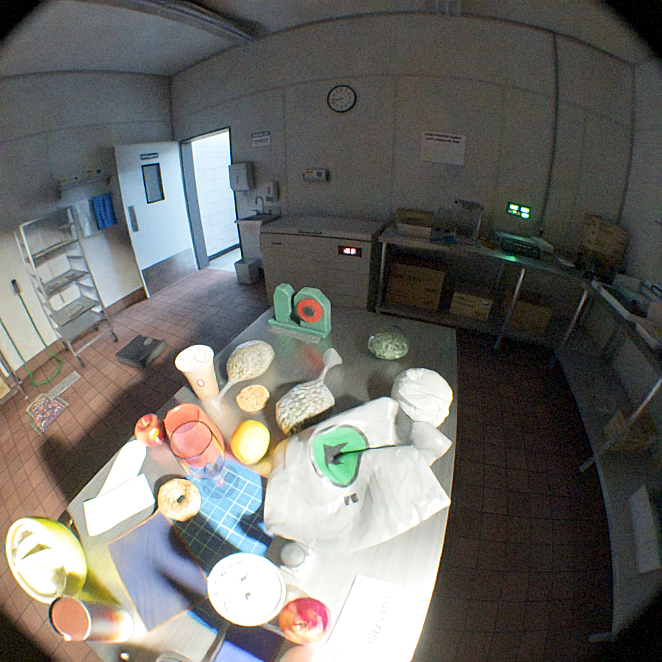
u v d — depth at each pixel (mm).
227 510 383
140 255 2860
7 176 1072
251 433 461
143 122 2303
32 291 1701
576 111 1139
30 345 1747
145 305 2990
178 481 398
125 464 428
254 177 2800
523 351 2115
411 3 1075
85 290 2350
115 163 2120
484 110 1569
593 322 1867
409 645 183
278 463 432
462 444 1389
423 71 1568
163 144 2597
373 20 1377
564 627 332
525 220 1939
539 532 820
